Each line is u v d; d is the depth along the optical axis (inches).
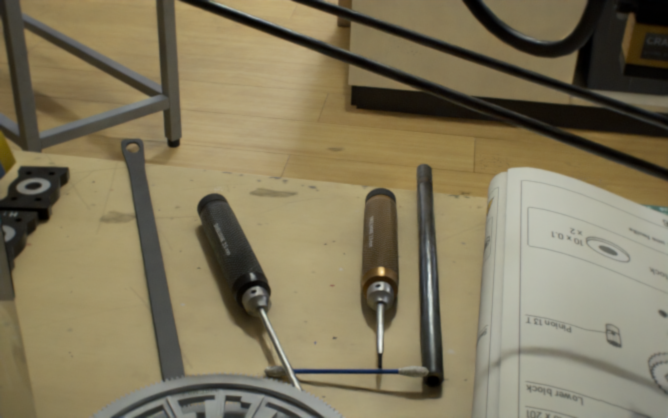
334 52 14.32
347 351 17.26
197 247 20.10
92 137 89.24
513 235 18.58
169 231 20.62
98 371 16.54
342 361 17.01
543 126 14.18
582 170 86.91
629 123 93.53
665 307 17.69
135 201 21.52
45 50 108.04
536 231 18.67
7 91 97.76
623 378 15.34
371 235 19.49
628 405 14.80
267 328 17.11
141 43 111.03
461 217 21.58
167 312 17.96
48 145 77.91
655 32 14.42
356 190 22.50
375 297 17.90
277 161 86.32
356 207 21.80
